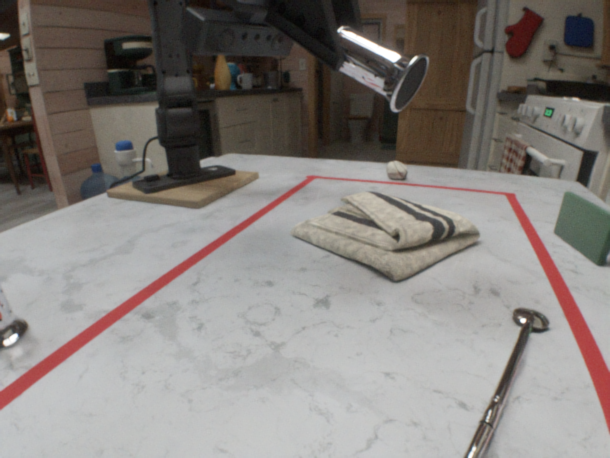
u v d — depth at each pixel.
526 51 1.952
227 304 0.299
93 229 0.464
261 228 0.458
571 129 0.800
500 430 0.181
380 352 0.243
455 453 0.170
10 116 3.487
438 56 3.071
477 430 0.170
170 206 0.548
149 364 0.233
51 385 0.211
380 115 6.033
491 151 2.272
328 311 0.288
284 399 0.207
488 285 0.321
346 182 0.669
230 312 0.289
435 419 0.191
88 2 1.816
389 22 5.359
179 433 0.184
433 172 0.739
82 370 0.226
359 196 0.477
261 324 0.274
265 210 0.524
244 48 0.298
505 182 0.667
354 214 0.446
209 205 0.550
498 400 0.185
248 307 0.295
